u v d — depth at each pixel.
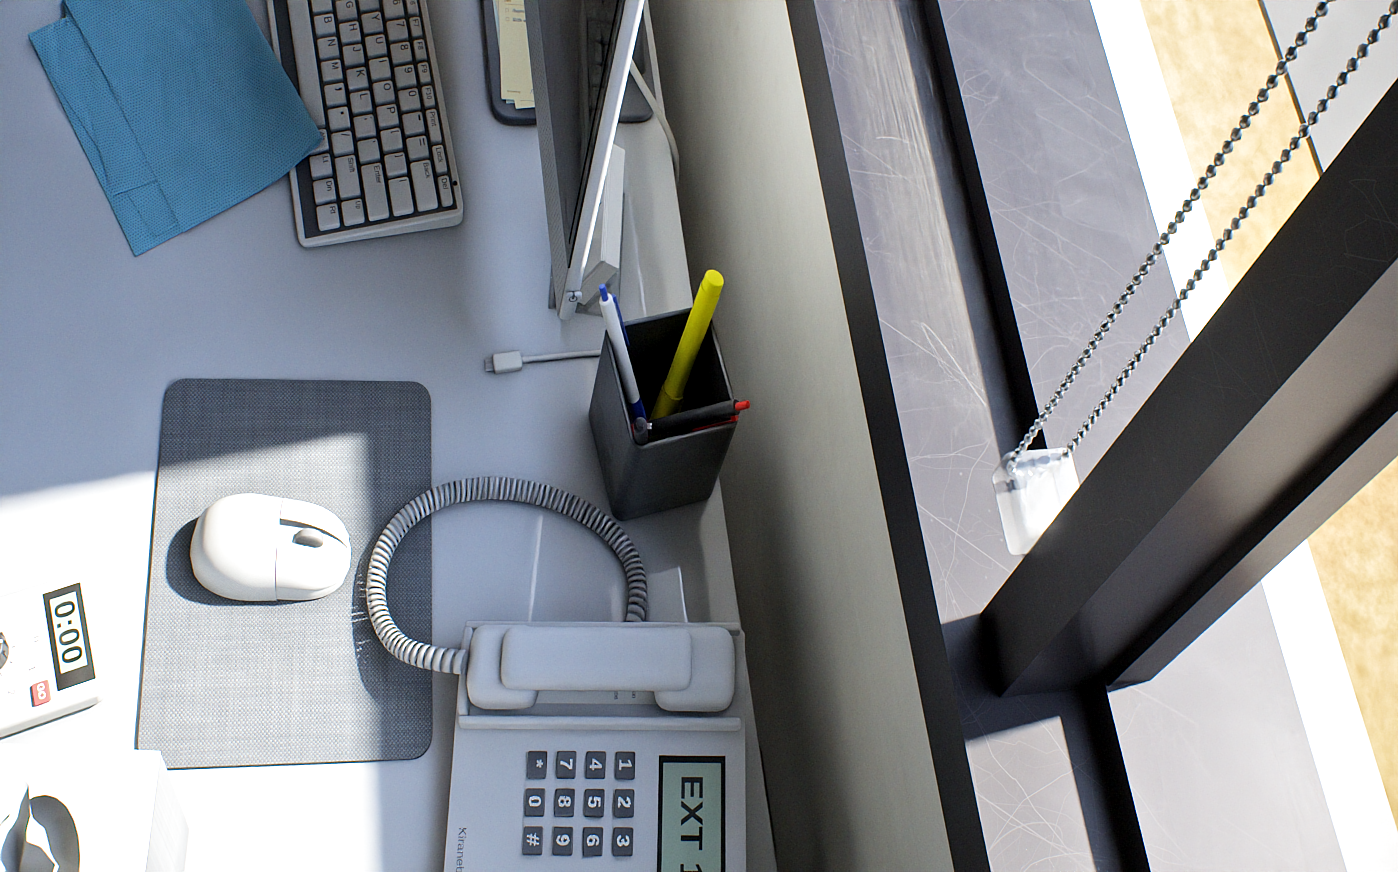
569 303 0.967
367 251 1.082
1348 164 0.459
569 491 1.035
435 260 1.090
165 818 0.811
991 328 0.817
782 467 1.038
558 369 1.072
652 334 1.004
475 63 1.169
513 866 0.895
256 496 0.954
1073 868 0.699
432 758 0.941
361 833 0.914
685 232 1.300
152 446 0.990
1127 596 0.640
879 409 0.810
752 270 1.092
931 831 0.792
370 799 0.924
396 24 1.148
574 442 1.051
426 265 1.086
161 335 1.024
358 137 1.104
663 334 1.009
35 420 0.982
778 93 1.009
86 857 0.758
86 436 0.984
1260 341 0.507
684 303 1.115
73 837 0.777
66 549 0.951
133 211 1.057
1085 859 0.702
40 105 1.079
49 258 1.031
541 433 1.049
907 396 0.789
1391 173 0.440
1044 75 0.957
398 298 1.071
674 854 0.893
